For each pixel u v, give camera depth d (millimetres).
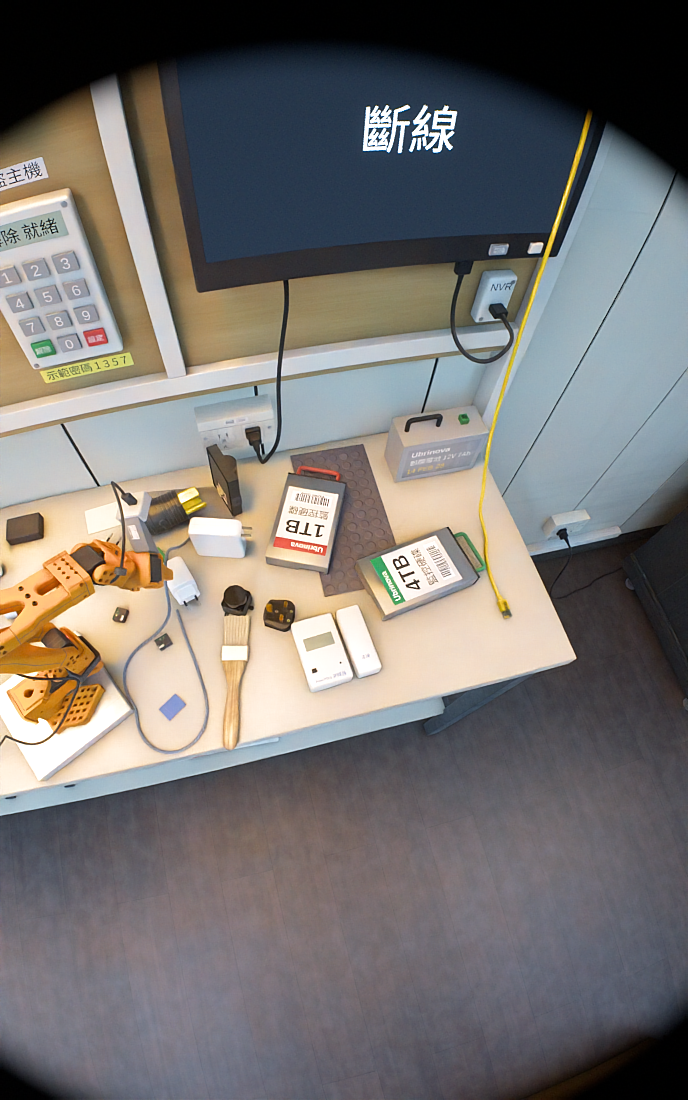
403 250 505
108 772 659
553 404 950
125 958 1226
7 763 660
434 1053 1138
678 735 1483
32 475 792
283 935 1261
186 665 723
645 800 1403
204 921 1272
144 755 670
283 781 1427
